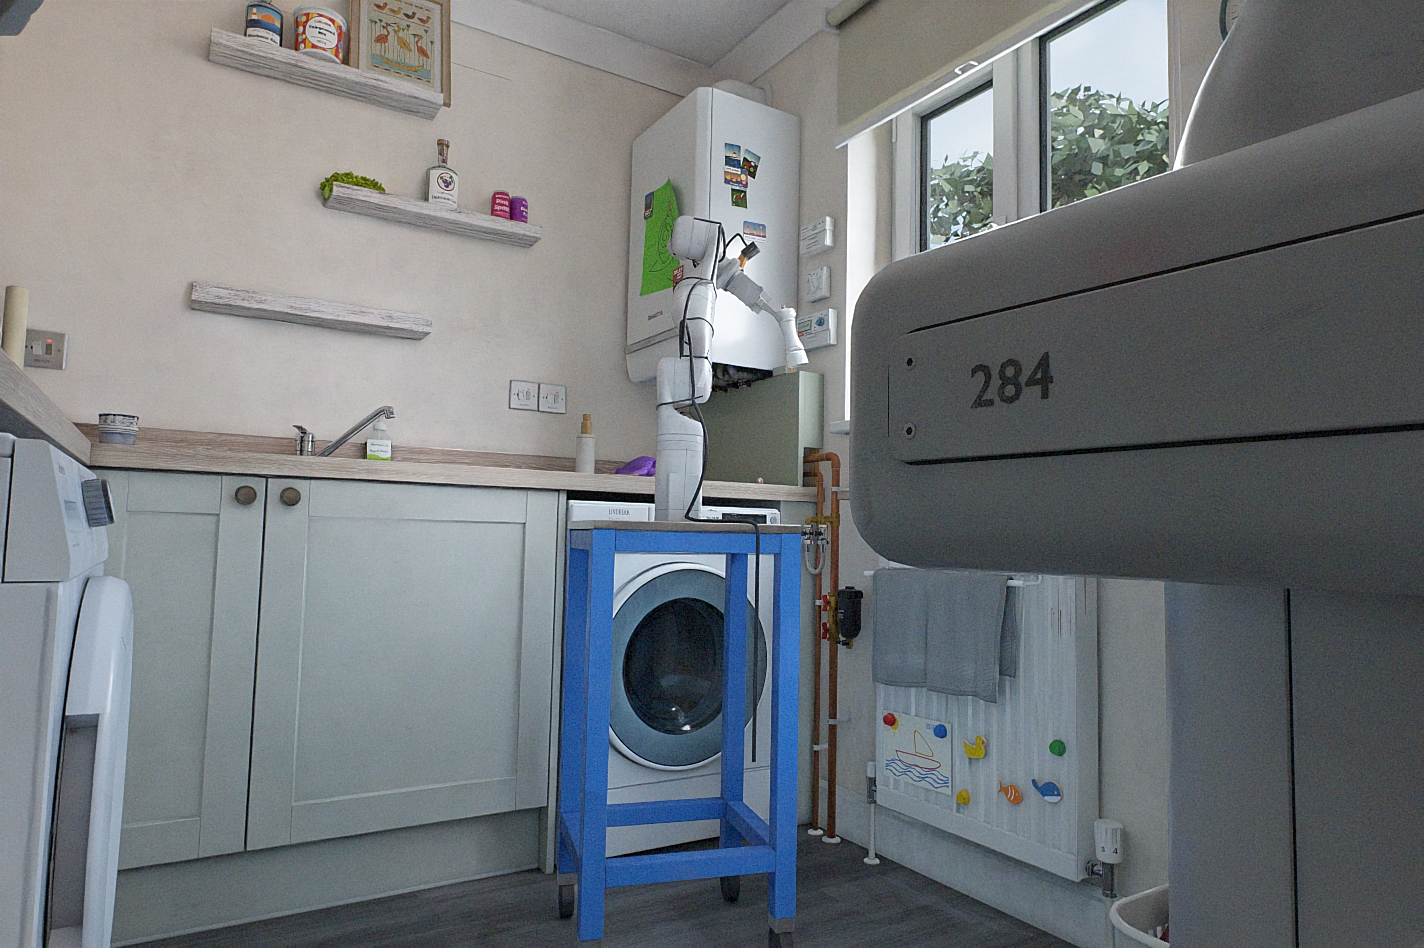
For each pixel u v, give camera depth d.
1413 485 0.125
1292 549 0.141
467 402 2.538
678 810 1.829
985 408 0.185
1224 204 0.149
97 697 0.881
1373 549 0.132
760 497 2.317
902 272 0.212
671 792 2.143
